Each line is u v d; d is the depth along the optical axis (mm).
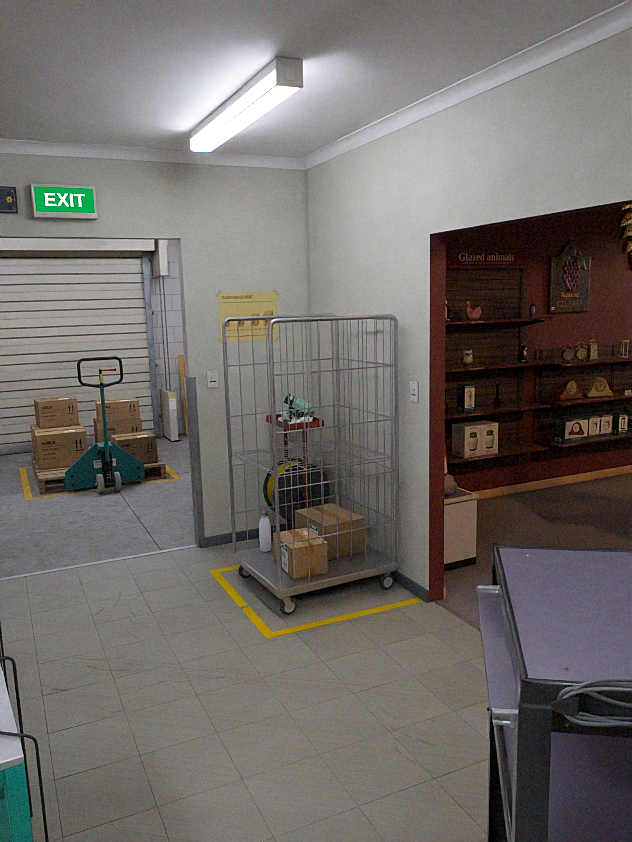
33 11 2257
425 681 3103
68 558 4743
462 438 5391
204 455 4791
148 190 4372
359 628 3619
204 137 3661
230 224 4623
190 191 4482
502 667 1373
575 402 5734
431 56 2784
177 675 3211
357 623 3676
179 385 9013
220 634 3595
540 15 2404
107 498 6191
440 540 3871
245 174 4615
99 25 2385
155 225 4422
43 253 8076
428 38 2589
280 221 4765
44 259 8090
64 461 6750
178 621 3756
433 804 2351
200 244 4560
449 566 4346
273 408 3536
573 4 2320
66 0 2183
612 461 6464
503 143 2990
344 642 3476
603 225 5983
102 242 7939
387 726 2785
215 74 2931
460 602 3893
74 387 8386
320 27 2456
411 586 4029
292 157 4664
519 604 1445
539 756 1163
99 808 2376
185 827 2278
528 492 6012
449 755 2599
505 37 2601
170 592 4136
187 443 8528
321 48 2662
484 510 5543
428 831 2233
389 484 4170
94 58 2702
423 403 3751
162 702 2996
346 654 3358
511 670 1361
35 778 2535
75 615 3864
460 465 5718
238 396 4830
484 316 5592
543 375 5951
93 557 4748
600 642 1278
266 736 2743
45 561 4699
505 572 1615
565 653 1243
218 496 4880
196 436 4744
